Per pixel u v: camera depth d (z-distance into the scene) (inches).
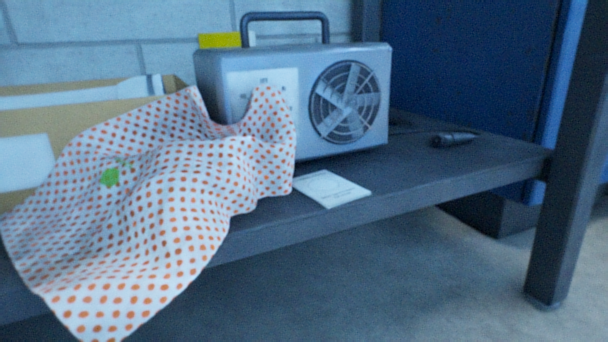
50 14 25.91
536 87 23.39
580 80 17.36
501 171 18.44
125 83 20.95
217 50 16.31
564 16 21.20
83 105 14.82
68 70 27.40
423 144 22.25
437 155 20.21
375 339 20.04
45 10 25.72
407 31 33.34
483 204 29.50
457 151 20.74
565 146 18.55
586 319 20.87
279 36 33.34
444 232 30.36
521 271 25.16
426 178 17.12
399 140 23.26
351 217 15.14
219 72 15.45
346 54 17.62
